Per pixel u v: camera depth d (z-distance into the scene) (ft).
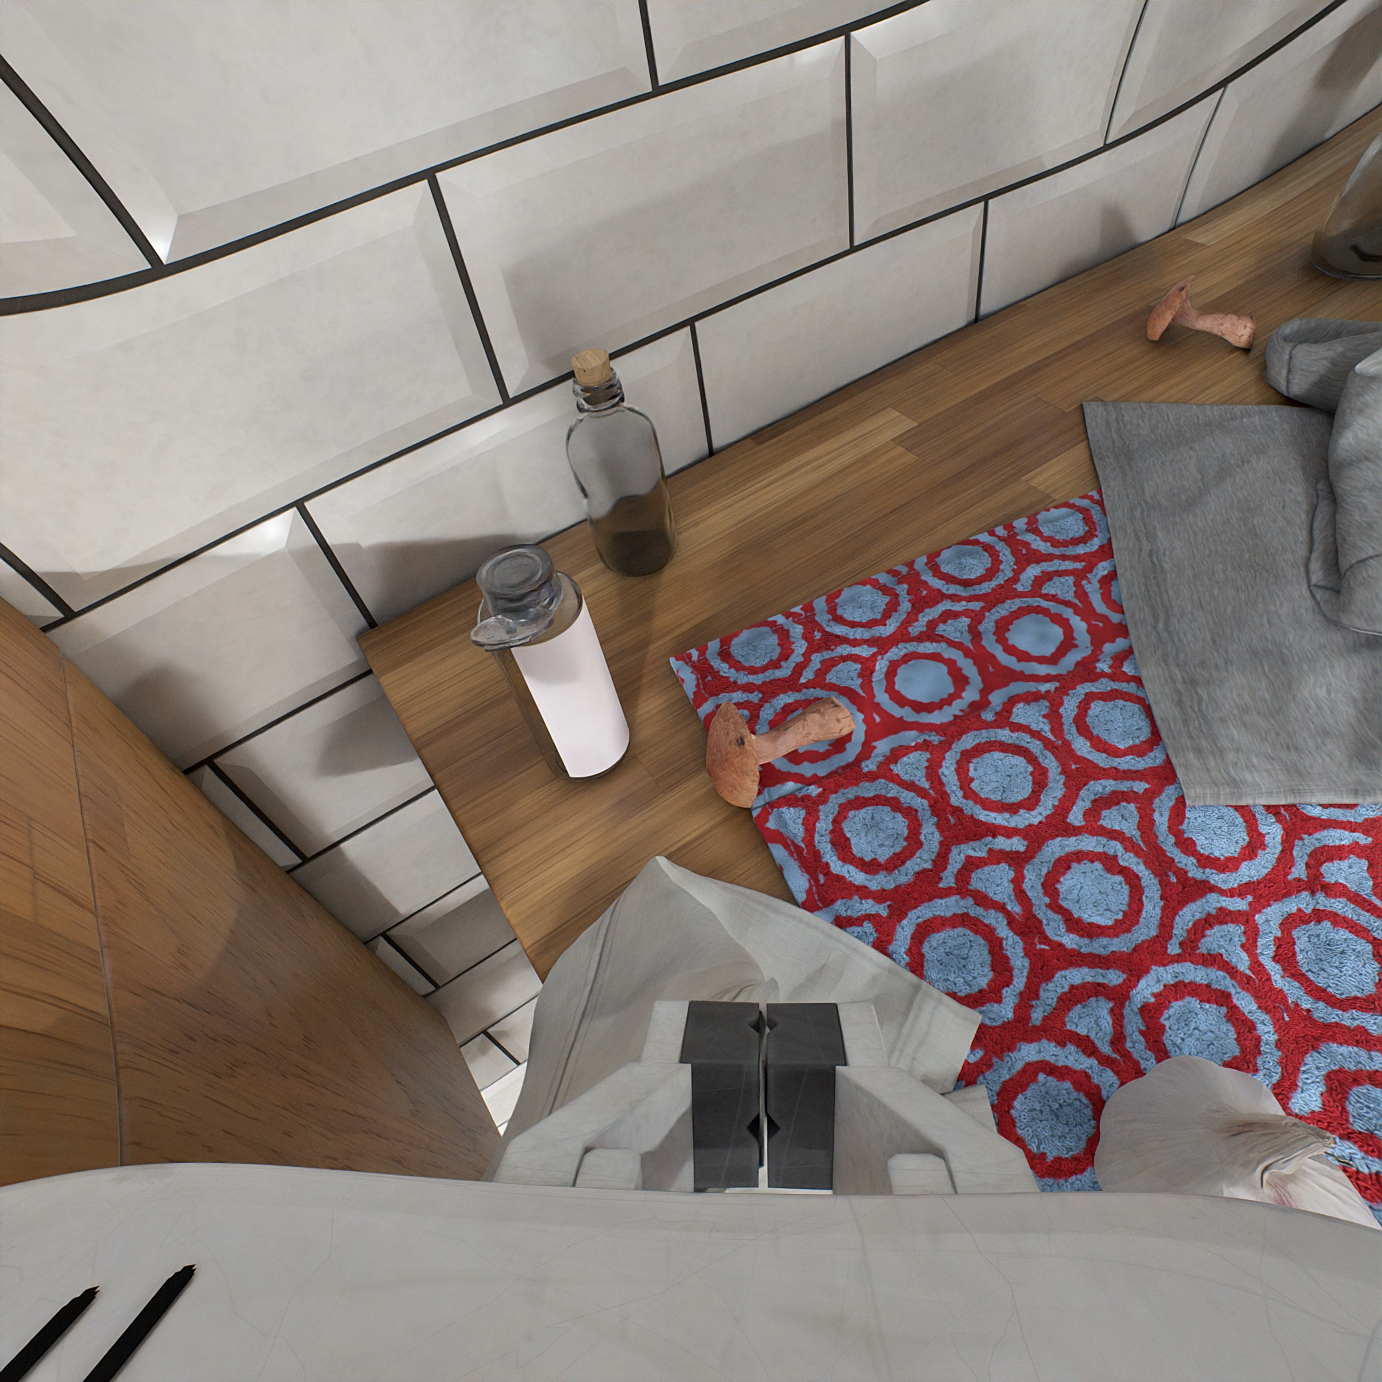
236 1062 0.881
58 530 0.976
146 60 0.806
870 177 1.324
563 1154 0.268
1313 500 1.181
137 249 0.872
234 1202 0.212
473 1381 0.166
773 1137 0.331
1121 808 0.925
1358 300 1.531
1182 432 1.332
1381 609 0.983
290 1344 0.176
